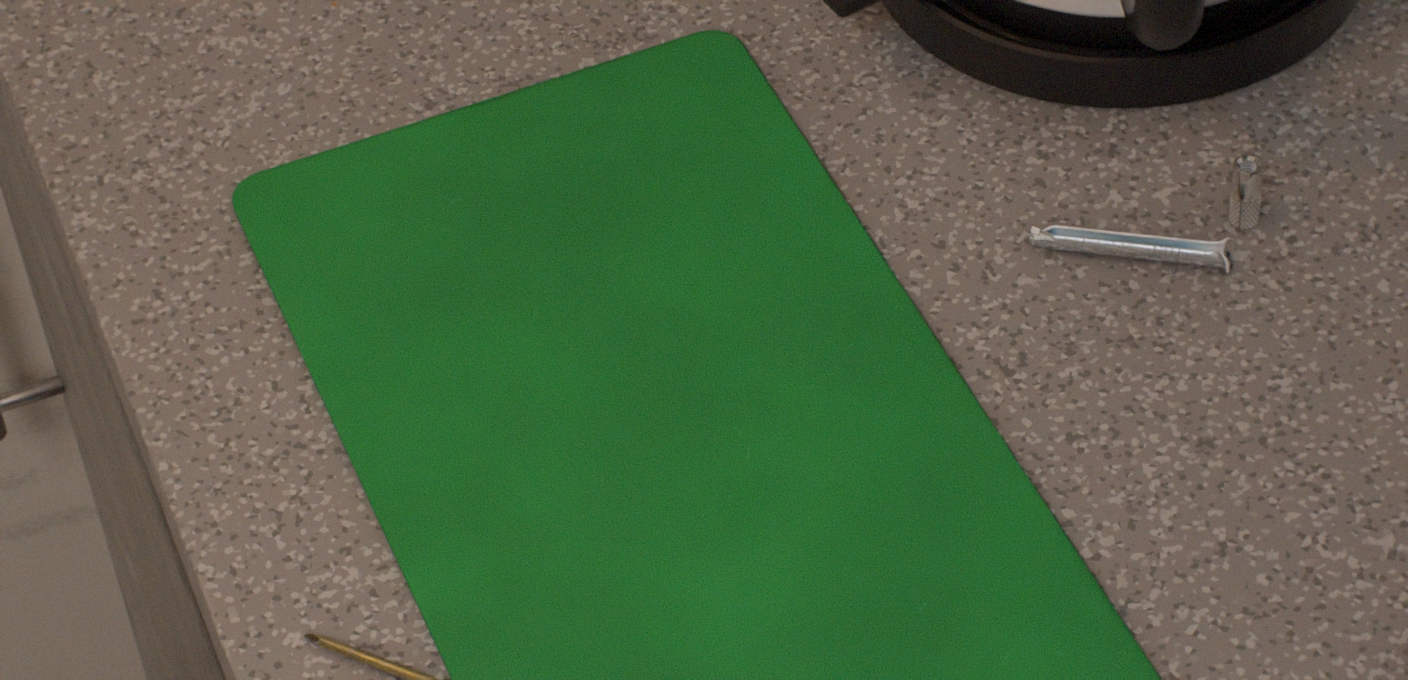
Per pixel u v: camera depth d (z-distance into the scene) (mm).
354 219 1114
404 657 987
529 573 1002
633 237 1100
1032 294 1076
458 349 1069
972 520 1006
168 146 1149
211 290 1099
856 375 1051
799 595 990
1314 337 1056
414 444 1041
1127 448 1027
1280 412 1034
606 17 1184
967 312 1072
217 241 1115
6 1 1208
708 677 970
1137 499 1013
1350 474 1015
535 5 1190
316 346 1073
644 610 989
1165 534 1003
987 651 971
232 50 1182
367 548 1017
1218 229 1092
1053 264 1085
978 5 1140
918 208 1107
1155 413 1037
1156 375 1048
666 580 997
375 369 1065
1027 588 987
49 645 1882
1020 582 988
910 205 1108
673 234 1100
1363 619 976
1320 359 1049
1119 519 1008
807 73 1157
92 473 1644
